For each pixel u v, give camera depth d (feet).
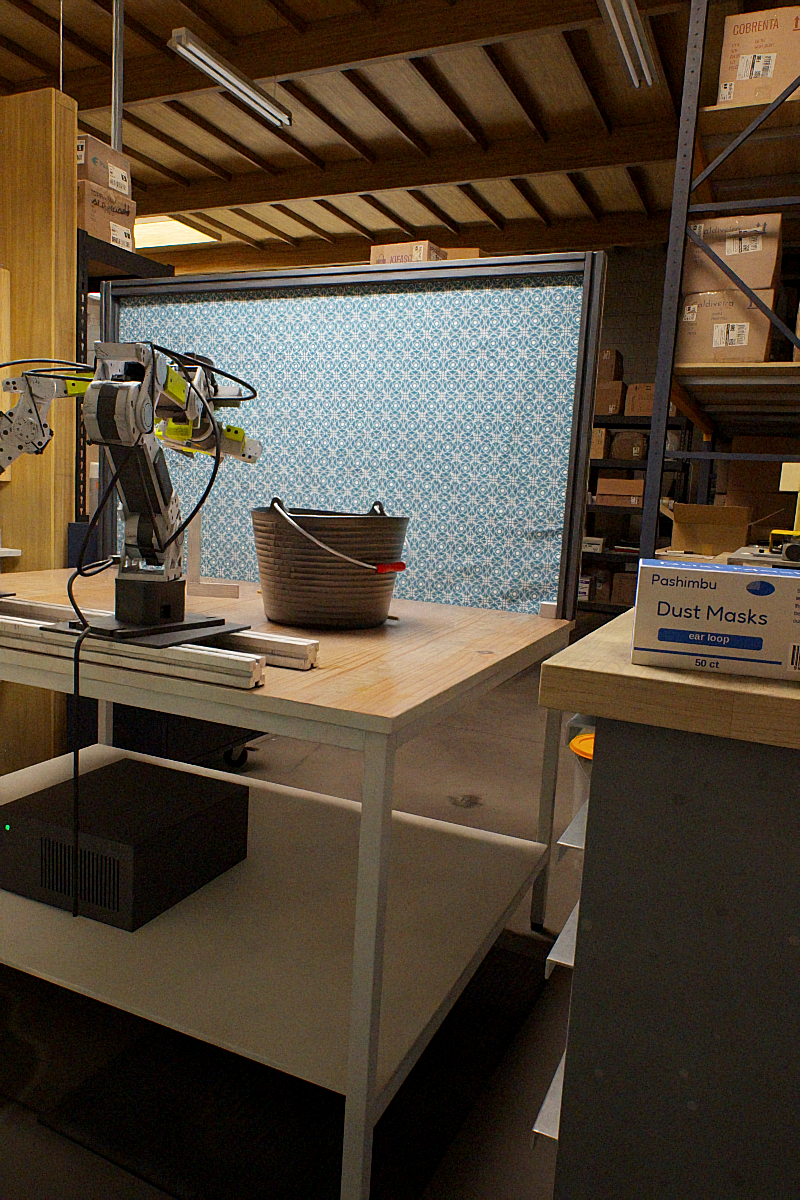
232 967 4.764
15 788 7.241
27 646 4.278
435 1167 4.351
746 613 2.538
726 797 2.494
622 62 16.771
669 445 24.940
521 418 6.587
